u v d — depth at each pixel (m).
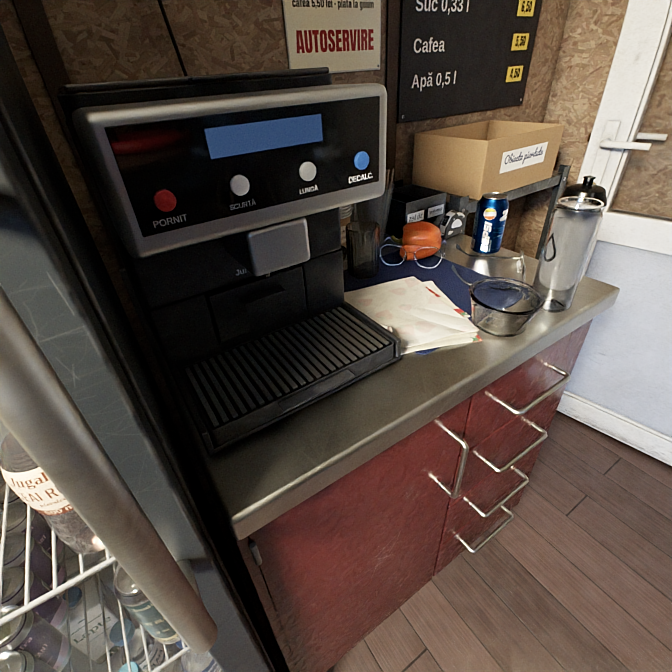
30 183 0.194
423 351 0.553
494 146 0.919
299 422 0.459
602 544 1.145
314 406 0.479
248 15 0.743
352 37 0.868
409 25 0.922
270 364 0.524
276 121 0.323
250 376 0.506
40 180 0.200
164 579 0.216
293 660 0.683
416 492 0.640
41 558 0.561
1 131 0.159
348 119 0.359
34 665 0.434
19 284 0.164
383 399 0.482
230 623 0.400
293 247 0.397
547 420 0.882
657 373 1.252
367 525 0.592
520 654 0.945
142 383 0.346
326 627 0.699
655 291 1.160
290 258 0.401
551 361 0.715
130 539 0.187
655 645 0.938
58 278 0.171
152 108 0.276
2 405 0.128
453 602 1.046
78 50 0.634
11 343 0.123
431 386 0.496
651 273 1.148
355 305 0.663
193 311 0.469
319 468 0.405
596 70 1.201
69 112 0.326
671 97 1.076
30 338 0.131
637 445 1.387
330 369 0.474
